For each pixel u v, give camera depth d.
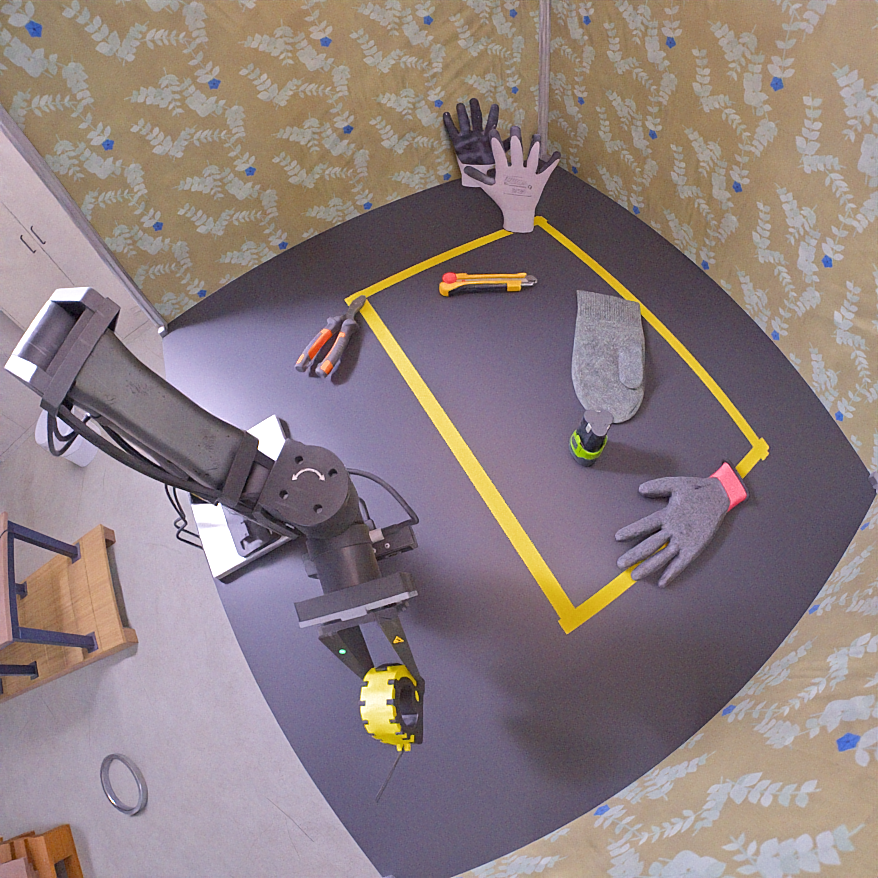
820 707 0.223
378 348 0.677
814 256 0.427
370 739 0.422
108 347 0.230
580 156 0.819
